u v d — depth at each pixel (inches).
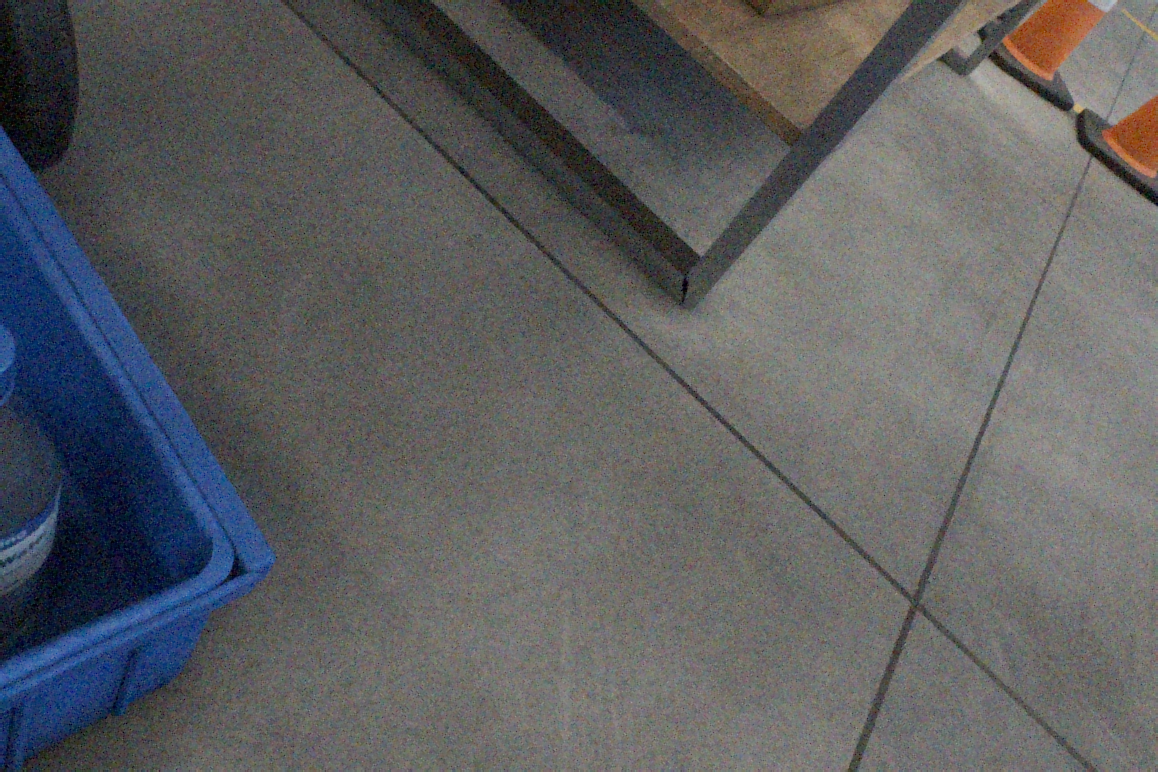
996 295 50.16
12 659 12.00
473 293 28.68
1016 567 34.71
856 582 29.50
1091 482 42.11
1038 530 37.17
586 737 21.24
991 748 27.95
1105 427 46.60
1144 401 51.32
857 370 37.82
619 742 21.60
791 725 24.55
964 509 35.38
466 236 30.24
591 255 33.25
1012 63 82.45
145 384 15.34
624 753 21.49
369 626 20.20
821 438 33.50
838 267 42.75
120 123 25.59
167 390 15.48
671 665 23.72
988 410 41.41
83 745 16.29
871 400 36.91
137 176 24.73
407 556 21.73
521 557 23.37
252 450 21.41
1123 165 79.54
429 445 24.08
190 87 27.90
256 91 29.33
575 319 30.49
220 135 27.28
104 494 17.13
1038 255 57.49
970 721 28.21
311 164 28.53
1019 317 49.86
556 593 23.25
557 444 26.48
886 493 33.42
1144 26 144.01
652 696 22.84
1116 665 34.03
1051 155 73.42
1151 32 143.60
